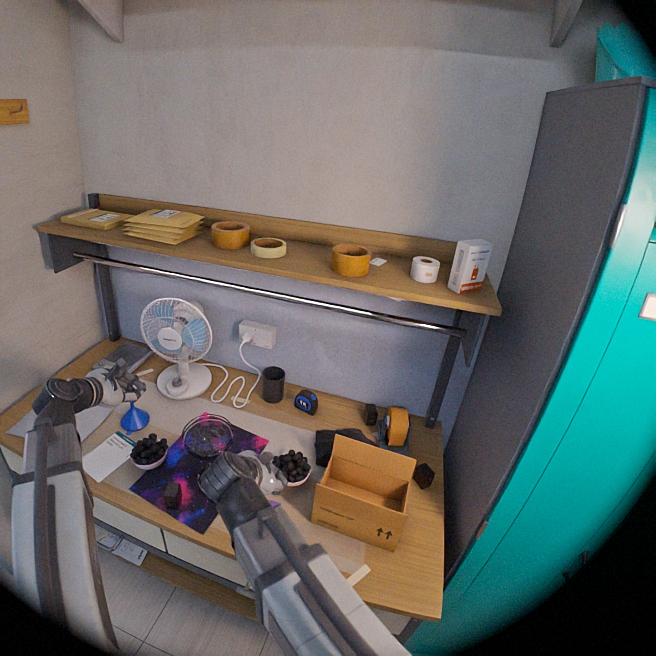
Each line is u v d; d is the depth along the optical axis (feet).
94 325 4.791
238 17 3.036
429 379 3.665
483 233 3.023
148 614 3.909
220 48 3.182
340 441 2.936
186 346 3.657
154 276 4.367
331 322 3.801
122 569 4.405
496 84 2.611
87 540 1.213
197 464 3.160
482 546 2.332
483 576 2.446
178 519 2.671
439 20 2.581
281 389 3.895
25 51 3.182
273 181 3.466
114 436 3.375
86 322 4.645
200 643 3.653
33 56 3.276
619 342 1.604
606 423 1.755
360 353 3.819
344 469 3.001
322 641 0.979
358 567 2.403
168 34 3.281
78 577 1.050
